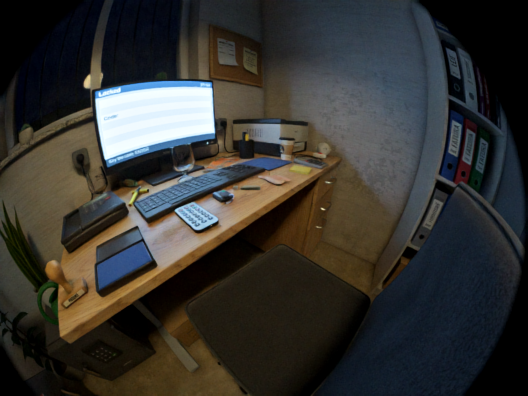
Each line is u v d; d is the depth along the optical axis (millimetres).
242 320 384
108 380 352
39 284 229
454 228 112
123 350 421
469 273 52
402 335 124
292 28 582
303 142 969
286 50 733
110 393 288
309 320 377
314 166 657
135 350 475
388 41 283
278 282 503
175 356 594
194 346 657
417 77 315
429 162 432
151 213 324
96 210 301
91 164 456
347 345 303
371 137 737
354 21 313
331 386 171
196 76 654
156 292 672
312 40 583
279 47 742
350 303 401
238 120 880
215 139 739
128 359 446
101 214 282
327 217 1215
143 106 422
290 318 394
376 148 747
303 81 819
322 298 430
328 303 410
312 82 787
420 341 80
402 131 577
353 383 128
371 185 873
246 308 418
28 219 240
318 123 926
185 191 412
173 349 598
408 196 709
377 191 859
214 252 1265
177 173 593
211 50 578
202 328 373
